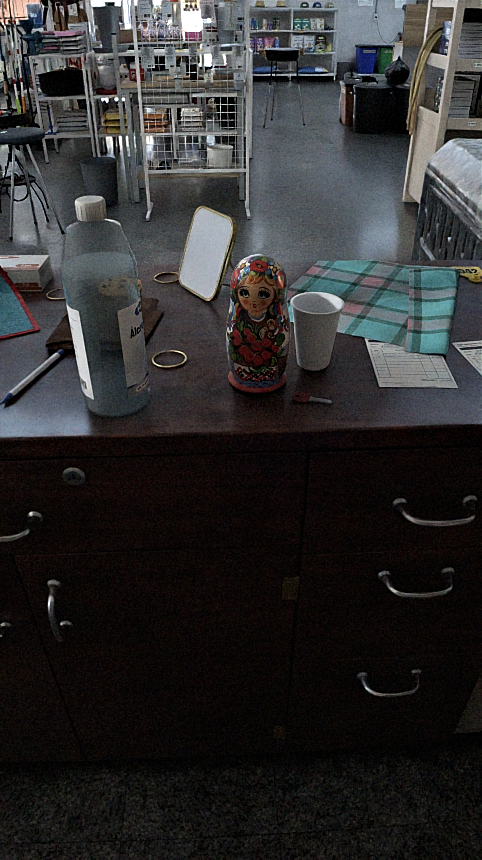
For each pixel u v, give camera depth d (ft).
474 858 3.678
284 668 3.341
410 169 14.957
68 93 18.110
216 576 2.845
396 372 2.688
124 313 2.172
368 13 37.276
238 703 3.542
